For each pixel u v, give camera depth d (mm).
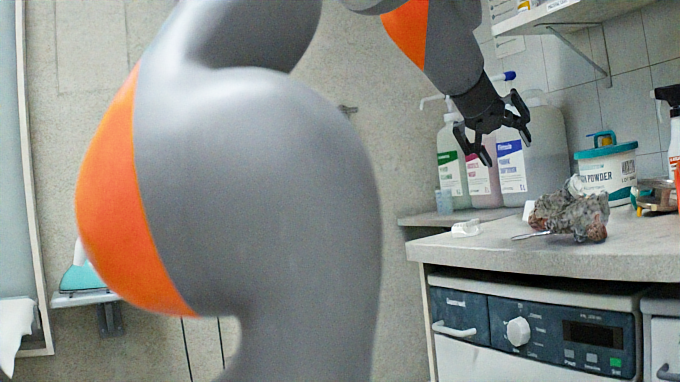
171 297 411
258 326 392
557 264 922
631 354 806
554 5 1338
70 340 1521
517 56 1904
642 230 915
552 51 1755
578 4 1297
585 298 902
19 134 1539
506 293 1092
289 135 400
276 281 385
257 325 393
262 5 533
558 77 1739
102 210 411
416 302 1967
